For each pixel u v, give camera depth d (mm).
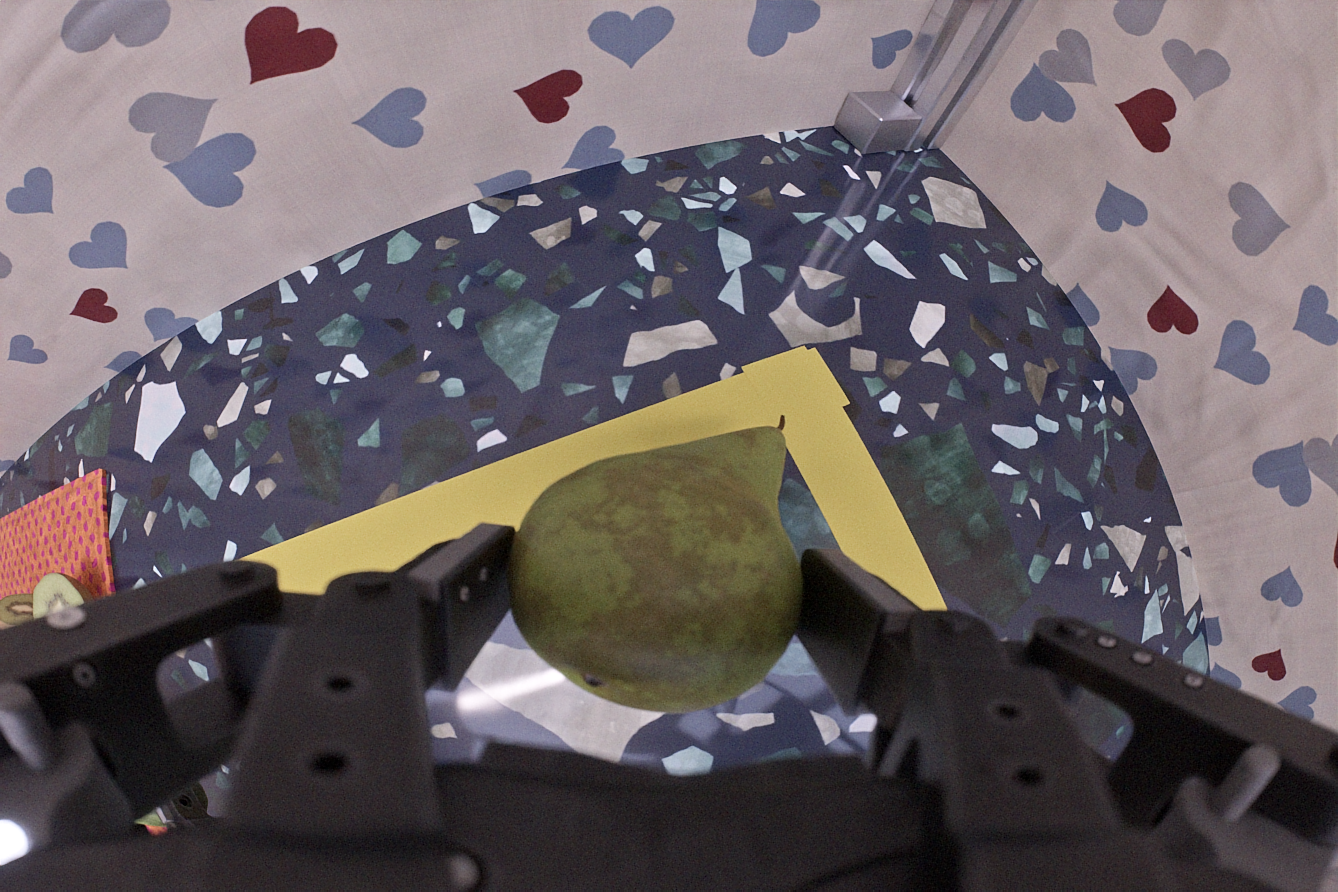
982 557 198
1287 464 118
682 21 170
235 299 223
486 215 244
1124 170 164
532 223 242
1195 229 140
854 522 201
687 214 248
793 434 212
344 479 198
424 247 236
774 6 170
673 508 79
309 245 218
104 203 112
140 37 58
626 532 76
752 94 234
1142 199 164
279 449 200
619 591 71
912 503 205
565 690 176
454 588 64
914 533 201
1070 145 188
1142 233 175
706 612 70
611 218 245
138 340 198
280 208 185
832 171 266
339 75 135
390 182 206
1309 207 62
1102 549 200
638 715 174
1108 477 212
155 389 205
